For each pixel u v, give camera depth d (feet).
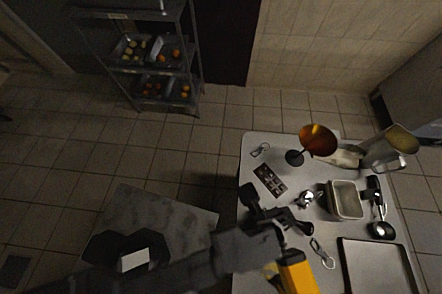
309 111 5.241
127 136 4.931
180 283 0.731
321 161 2.005
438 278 3.358
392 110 4.488
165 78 5.038
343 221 1.714
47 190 4.259
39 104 5.514
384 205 1.717
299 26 3.799
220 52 4.602
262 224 0.972
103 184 4.309
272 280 1.509
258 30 3.986
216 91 5.660
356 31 3.753
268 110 5.279
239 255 0.794
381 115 5.139
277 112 5.240
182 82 4.967
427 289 3.290
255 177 1.930
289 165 1.988
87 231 3.832
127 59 3.459
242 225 1.267
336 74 4.861
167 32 3.865
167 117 5.212
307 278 1.027
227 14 3.727
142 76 4.814
